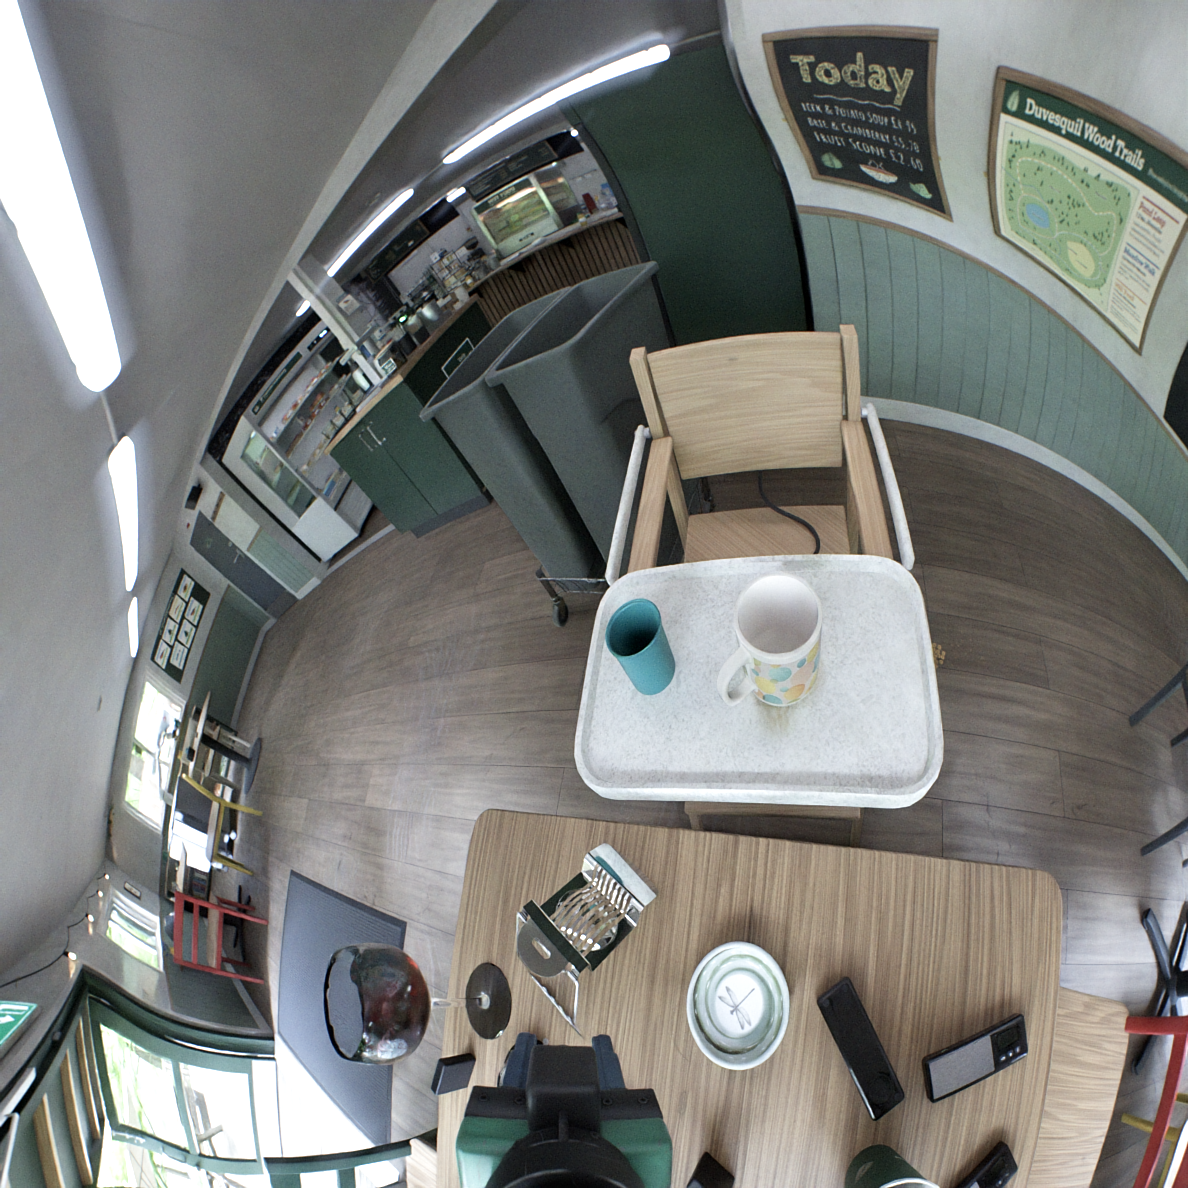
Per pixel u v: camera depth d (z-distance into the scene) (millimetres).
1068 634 991
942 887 354
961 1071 301
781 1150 347
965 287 576
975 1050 301
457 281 1825
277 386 931
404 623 1911
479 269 1614
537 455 910
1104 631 937
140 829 1374
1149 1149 230
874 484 478
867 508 473
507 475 931
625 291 593
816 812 827
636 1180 110
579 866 459
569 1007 402
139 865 1345
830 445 571
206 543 1476
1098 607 955
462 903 495
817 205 539
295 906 1783
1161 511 561
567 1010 430
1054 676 991
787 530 710
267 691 2669
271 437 1348
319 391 1708
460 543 1913
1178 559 646
